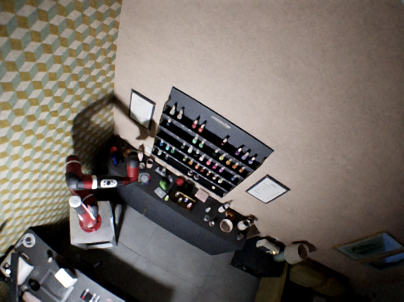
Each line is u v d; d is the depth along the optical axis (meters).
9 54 0.511
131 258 2.002
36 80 0.724
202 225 1.716
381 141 0.830
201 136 1.278
